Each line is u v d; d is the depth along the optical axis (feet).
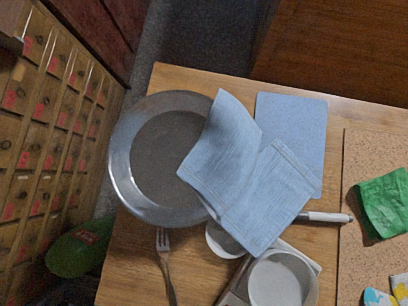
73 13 2.471
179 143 1.151
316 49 2.904
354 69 3.164
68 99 2.772
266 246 1.127
